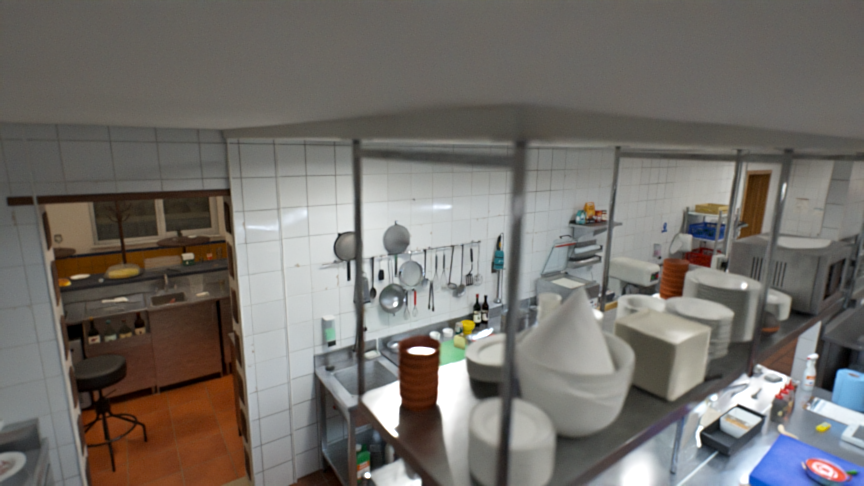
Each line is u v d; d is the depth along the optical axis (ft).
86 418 12.914
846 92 1.517
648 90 1.569
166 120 4.845
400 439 3.725
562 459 3.525
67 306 13.606
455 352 11.245
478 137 2.498
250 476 10.244
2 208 6.859
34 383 7.466
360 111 2.886
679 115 2.677
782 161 4.693
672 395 4.289
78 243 19.877
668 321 4.808
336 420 11.119
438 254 12.111
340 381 10.405
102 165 7.489
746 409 8.874
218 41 0.932
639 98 1.822
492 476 3.141
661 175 18.335
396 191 10.975
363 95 1.922
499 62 1.102
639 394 4.482
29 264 7.161
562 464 3.470
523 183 2.331
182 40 0.930
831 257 6.432
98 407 11.003
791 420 8.955
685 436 4.742
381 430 3.978
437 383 4.139
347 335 10.875
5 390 7.261
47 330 7.444
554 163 14.269
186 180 8.258
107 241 20.661
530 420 3.439
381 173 10.640
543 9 0.671
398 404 4.225
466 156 2.636
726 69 1.134
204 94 2.016
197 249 22.761
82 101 2.541
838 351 14.879
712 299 5.445
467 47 0.941
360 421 9.523
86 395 13.149
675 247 19.701
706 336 4.500
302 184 9.558
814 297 6.524
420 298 12.012
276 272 9.463
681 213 19.947
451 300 12.689
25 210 7.019
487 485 3.152
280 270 9.507
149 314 13.601
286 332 9.832
